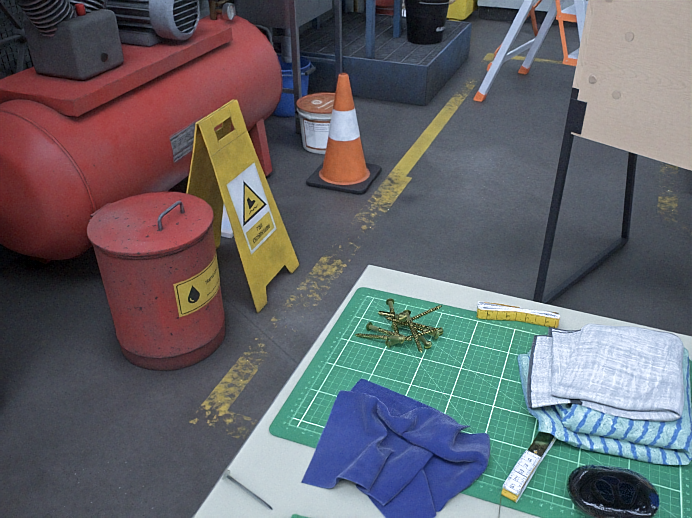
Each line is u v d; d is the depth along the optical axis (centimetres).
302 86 346.5
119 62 210.1
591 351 79.4
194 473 160.8
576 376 76.6
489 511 66.0
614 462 70.6
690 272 229.9
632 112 161.9
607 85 163.7
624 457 70.8
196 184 205.1
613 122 166.4
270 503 67.0
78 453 166.2
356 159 281.6
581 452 71.7
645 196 276.2
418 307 93.3
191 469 161.8
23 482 159.0
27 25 195.3
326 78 379.3
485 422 75.4
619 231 253.1
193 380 187.6
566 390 73.3
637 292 220.5
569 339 84.3
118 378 188.5
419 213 265.9
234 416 176.1
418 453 70.0
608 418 70.5
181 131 224.2
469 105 365.5
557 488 67.9
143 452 166.3
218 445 168.0
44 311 214.6
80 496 155.6
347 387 80.2
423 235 251.8
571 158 307.6
